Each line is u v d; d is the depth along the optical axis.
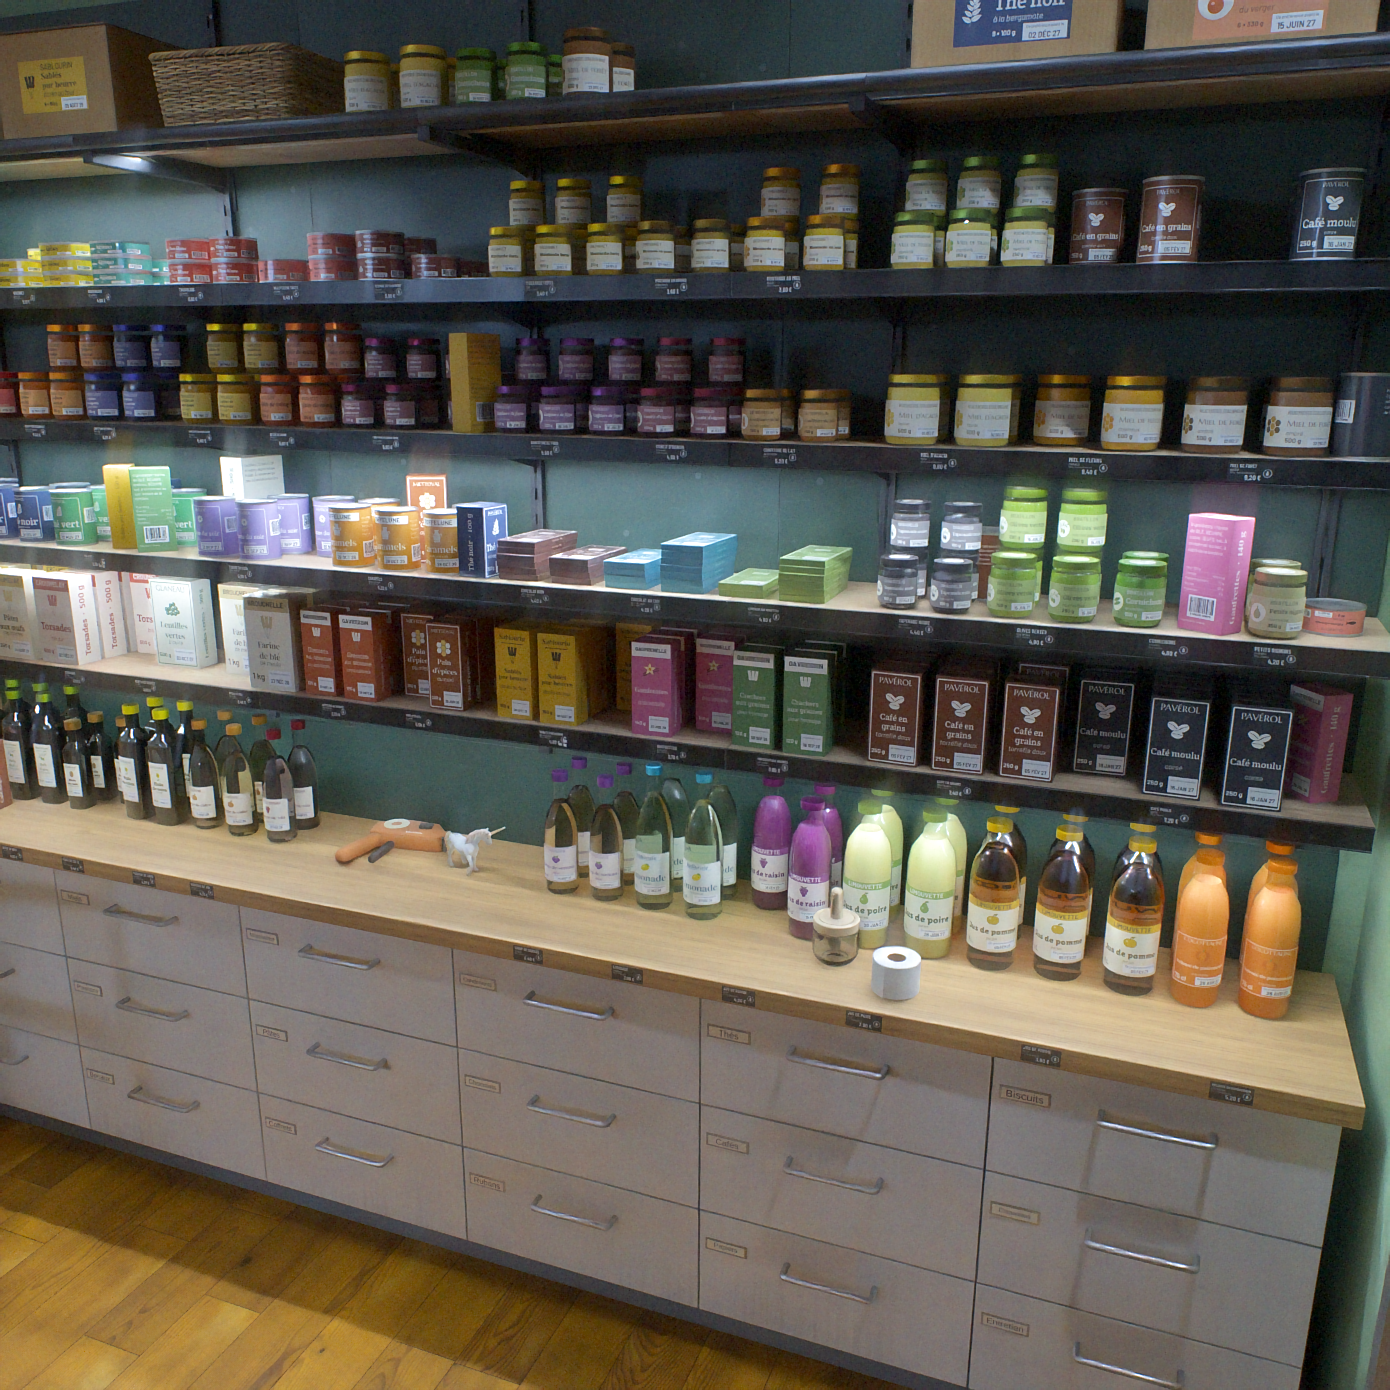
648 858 2.294
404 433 2.179
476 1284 2.478
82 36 2.256
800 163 2.089
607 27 2.151
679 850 2.377
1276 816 1.803
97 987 2.672
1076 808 1.908
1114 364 1.988
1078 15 1.667
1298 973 2.105
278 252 2.507
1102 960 2.147
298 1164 2.580
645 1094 2.205
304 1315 2.395
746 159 2.120
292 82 2.158
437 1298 2.440
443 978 2.310
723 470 2.274
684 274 1.923
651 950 2.174
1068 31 1.676
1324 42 1.479
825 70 2.038
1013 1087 1.937
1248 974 1.955
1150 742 1.868
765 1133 2.132
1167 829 2.140
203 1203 2.711
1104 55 1.569
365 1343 2.327
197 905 2.500
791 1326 2.214
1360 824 1.773
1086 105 1.840
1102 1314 1.980
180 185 2.553
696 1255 2.253
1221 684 2.049
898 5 1.974
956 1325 2.086
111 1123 2.771
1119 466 1.763
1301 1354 1.873
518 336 2.358
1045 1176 1.957
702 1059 2.141
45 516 2.608
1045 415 1.901
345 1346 2.320
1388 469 1.642
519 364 2.178
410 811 2.737
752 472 2.255
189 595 2.582
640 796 2.511
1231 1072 1.809
